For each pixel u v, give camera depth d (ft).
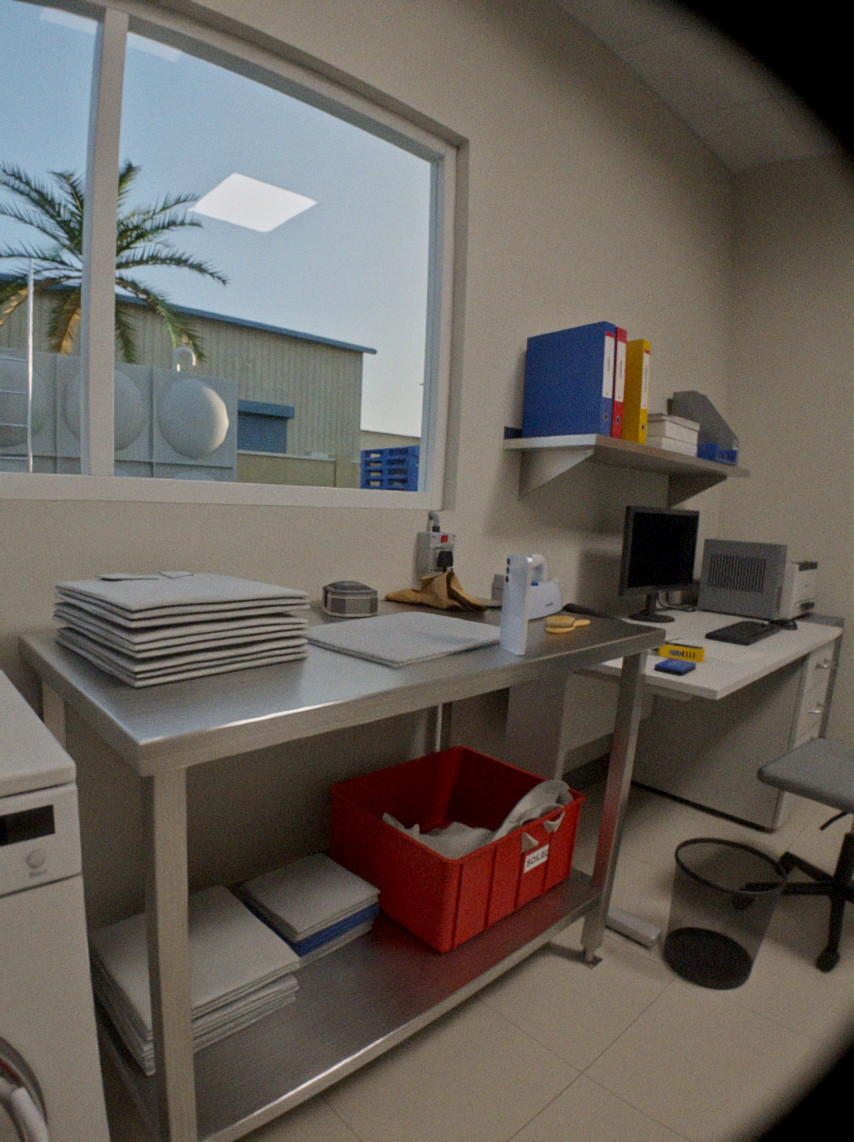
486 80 5.261
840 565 8.239
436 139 5.185
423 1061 3.809
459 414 5.625
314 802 5.210
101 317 3.772
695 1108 3.252
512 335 5.902
